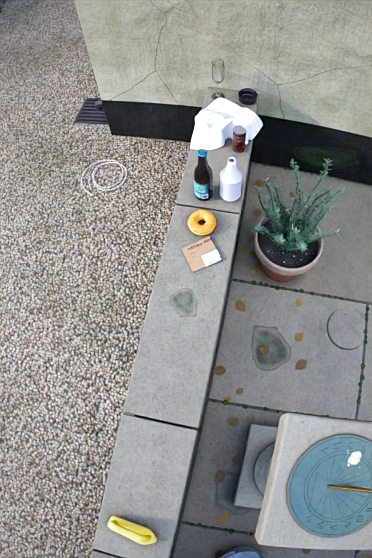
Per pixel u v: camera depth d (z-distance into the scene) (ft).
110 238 6.809
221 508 5.345
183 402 4.264
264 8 4.504
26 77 8.829
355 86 5.343
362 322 6.337
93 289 6.466
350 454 2.906
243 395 6.016
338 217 7.116
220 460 5.645
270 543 2.679
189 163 5.474
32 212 7.128
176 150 7.474
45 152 7.692
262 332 6.384
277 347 6.270
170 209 6.964
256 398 5.986
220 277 4.801
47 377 5.936
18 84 8.743
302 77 5.495
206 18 4.866
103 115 7.960
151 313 4.674
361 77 5.145
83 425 5.632
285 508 2.791
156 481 3.934
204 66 5.739
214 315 4.626
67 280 6.552
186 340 4.531
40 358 6.058
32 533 4.946
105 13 4.995
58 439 5.554
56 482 5.289
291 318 6.444
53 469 5.370
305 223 5.828
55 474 5.339
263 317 6.478
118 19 5.087
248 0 4.436
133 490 3.901
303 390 5.983
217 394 6.045
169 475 3.955
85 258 6.690
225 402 5.978
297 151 7.087
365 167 6.959
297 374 6.088
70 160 7.549
